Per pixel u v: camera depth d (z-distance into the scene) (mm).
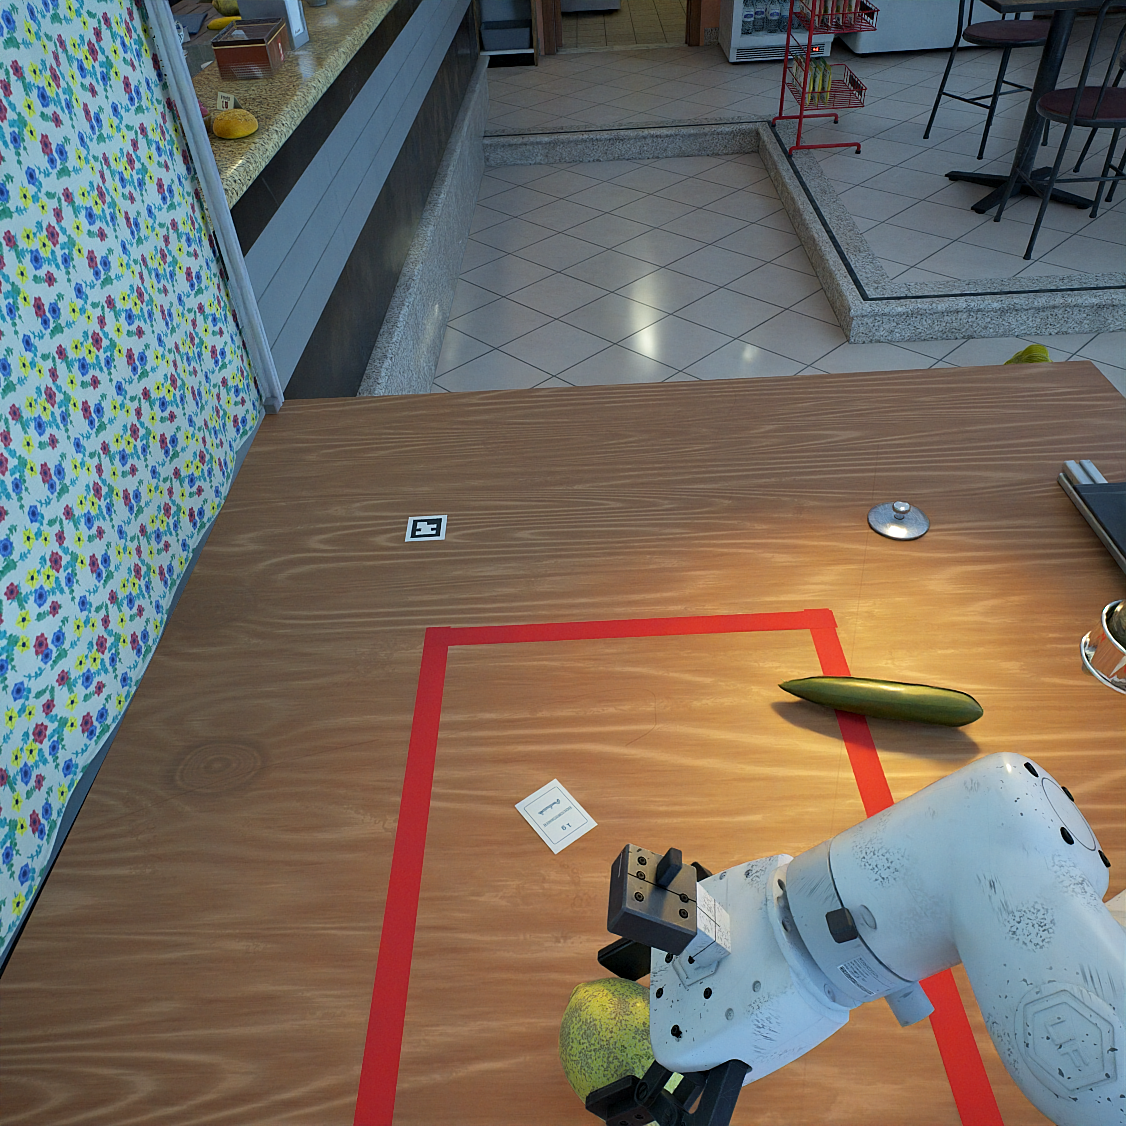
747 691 879
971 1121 595
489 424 1274
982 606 949
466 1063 637
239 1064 646
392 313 2573
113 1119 624
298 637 969
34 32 808
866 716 848
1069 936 370
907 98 4844
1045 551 1009
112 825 803
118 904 745
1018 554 1008
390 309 2594
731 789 795
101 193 904
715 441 1210
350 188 2184
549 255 3877
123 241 943
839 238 3490
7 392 747
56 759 810
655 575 1014
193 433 1084
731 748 829
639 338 3260
